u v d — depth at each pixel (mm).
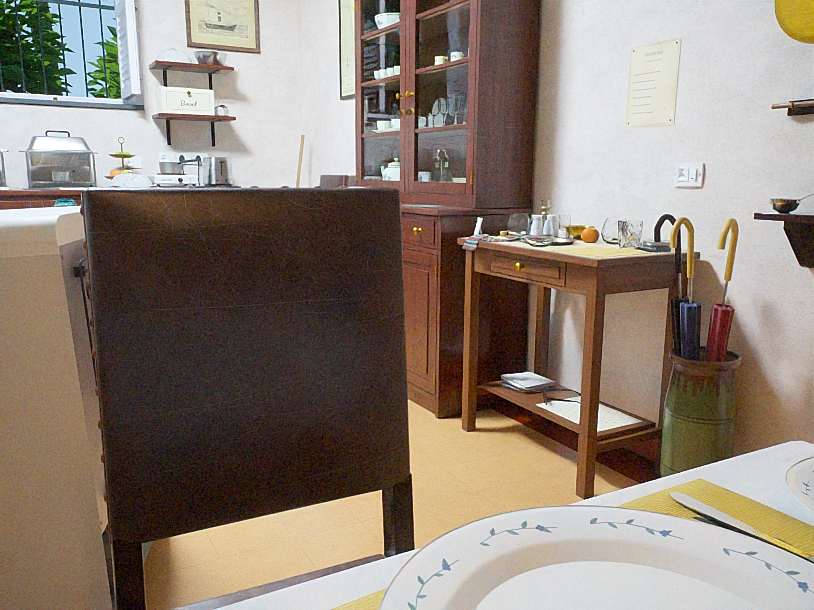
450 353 2845
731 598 392
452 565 401
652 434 2290
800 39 1816
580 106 2647
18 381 1326
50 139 4103
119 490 818
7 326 1305
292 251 878
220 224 840
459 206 2883
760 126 2026
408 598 367
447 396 2874
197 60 4645
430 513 2076
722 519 482
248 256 853
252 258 855
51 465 1365
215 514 868
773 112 1989
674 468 2105
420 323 2932
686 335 2029
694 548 425
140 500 826
